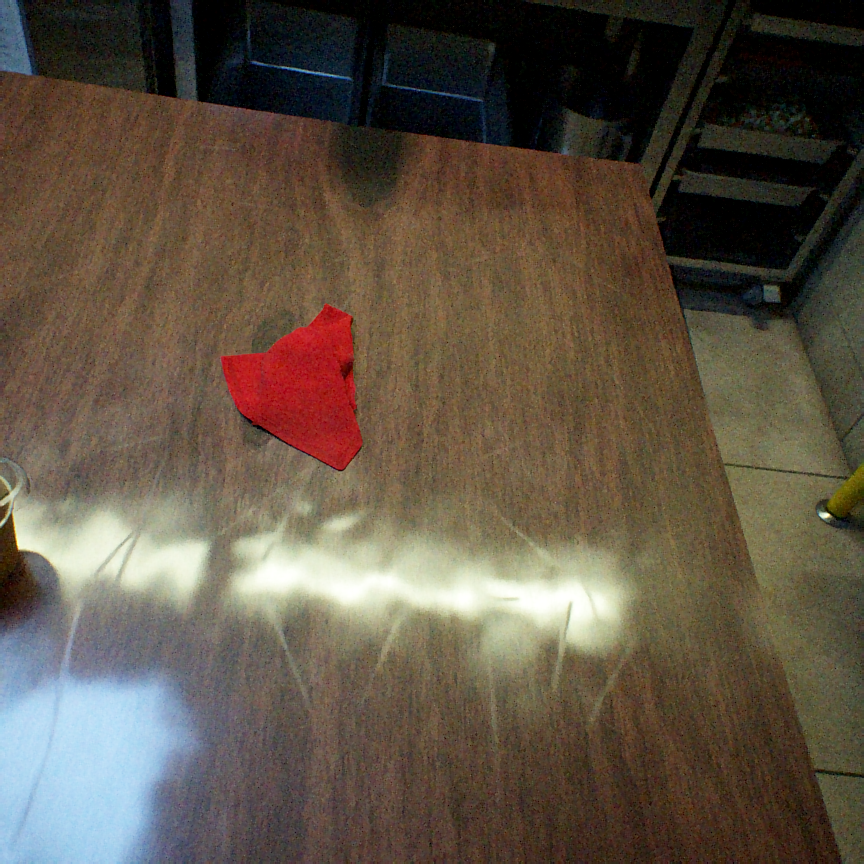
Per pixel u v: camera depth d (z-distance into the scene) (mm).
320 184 948
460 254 909
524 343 837
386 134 1030
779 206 2387
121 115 969
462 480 719
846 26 1693
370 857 528
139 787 533
